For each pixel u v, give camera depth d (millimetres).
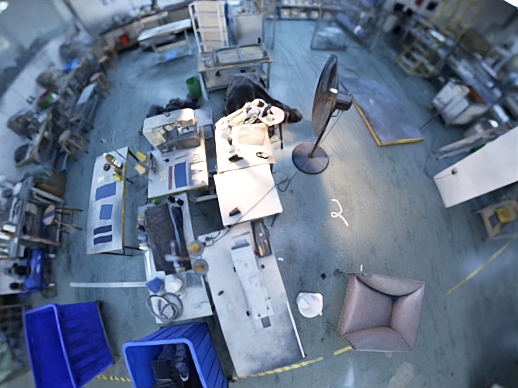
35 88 2019
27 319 1037
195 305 1235
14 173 1724
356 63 3508
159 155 1673
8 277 1332
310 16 4311
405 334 1168
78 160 2581
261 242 1391
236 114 1239
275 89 3032
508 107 3342
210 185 2277
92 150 2643
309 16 4244
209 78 2870
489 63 2689
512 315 1529
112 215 1472
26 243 1669
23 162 1739
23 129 1781
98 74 2777
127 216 2234
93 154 2611
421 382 1399
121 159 1681
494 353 1363
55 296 1770
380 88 3135
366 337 1211
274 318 1206
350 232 2173
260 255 1364
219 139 1736
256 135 1729
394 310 1369
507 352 1323
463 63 3276
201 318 1832
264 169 1623
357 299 1490
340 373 1570
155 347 1408
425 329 1671
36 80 1977
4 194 1428
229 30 4035
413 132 2711
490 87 2775
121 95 3136
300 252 2100
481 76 2974
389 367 1540
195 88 2759
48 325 1227
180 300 1238
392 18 3983
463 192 1907
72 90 2838
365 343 1153
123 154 1702
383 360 1584
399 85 3309
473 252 1992
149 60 3595
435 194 2354
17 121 1616
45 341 1102
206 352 1341
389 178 2437
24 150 1753
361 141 2656
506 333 1441
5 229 1359
